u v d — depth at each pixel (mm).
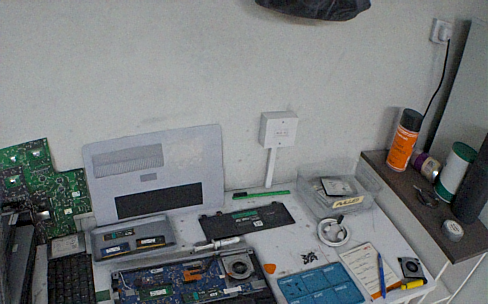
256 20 669
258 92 811
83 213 859
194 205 943
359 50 780
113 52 638
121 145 803
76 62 626
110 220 893
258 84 794
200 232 904
